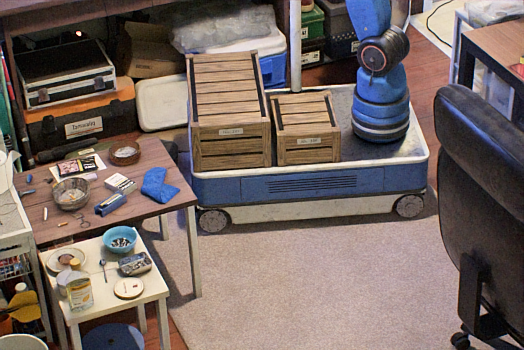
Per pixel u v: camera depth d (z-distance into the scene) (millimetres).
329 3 4797
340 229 3961
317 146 3783
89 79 4292
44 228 3350
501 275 2728
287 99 3932
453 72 4136
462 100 2666
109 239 3289
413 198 3945
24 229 3179
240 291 3705
